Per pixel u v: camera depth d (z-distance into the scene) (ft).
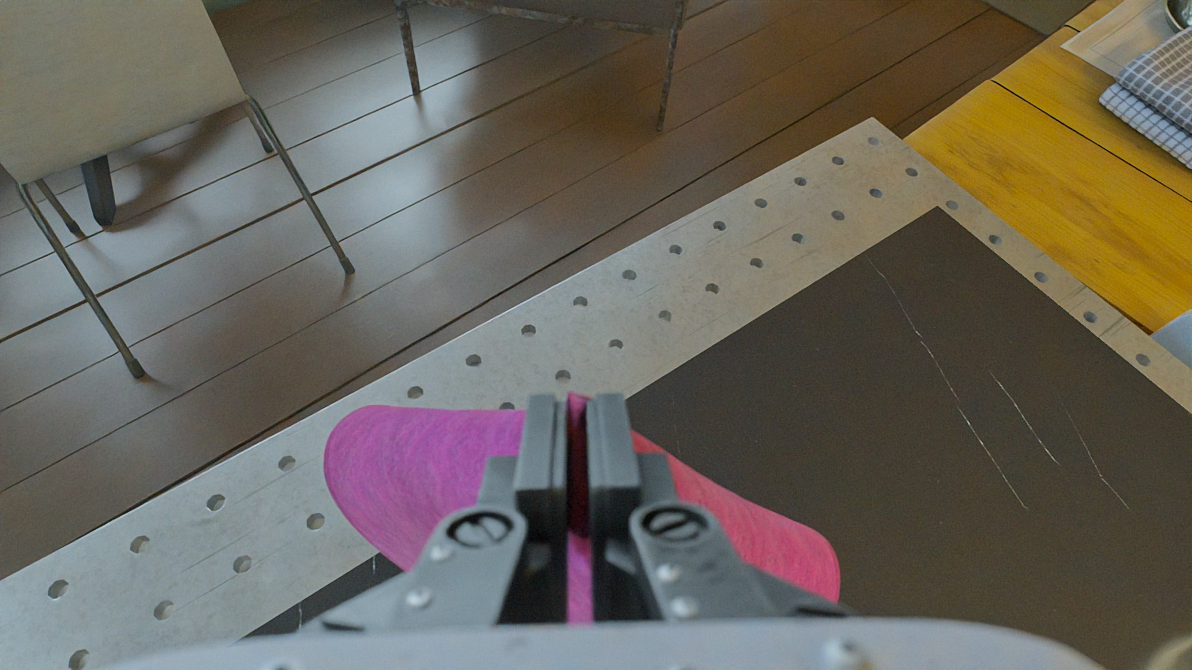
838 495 1.775
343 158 5.981
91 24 3.295
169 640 1.545
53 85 3.413
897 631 0.224
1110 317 2.116
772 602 0.300
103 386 4.774
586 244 5.624
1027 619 1.635
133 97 3.703
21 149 3.579
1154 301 2.412
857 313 2.074
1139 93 2.757
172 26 3.543
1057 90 2.989
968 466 1.831
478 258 5.480
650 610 0.292
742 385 1.930
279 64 6.580
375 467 0.732
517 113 6.365
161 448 4.559
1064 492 1.805
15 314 5.041
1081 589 1.677
